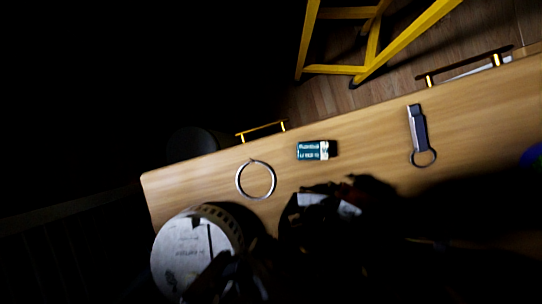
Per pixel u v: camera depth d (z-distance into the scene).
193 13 1.059
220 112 1.055
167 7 1.081
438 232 0.184
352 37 0.934
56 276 0.418
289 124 0.996
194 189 0.230
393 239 0.196
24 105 1.245
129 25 0.899
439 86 0.188
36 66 0.931
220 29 1.038
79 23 1.064
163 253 0.194
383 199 0.196
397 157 0.193
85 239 0.427
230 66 1.037
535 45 0.448
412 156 0.187
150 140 1.129
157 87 1.110
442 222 0.183
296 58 0.979
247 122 1.032
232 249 0.182
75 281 0.444
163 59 1.097
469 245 0.187
